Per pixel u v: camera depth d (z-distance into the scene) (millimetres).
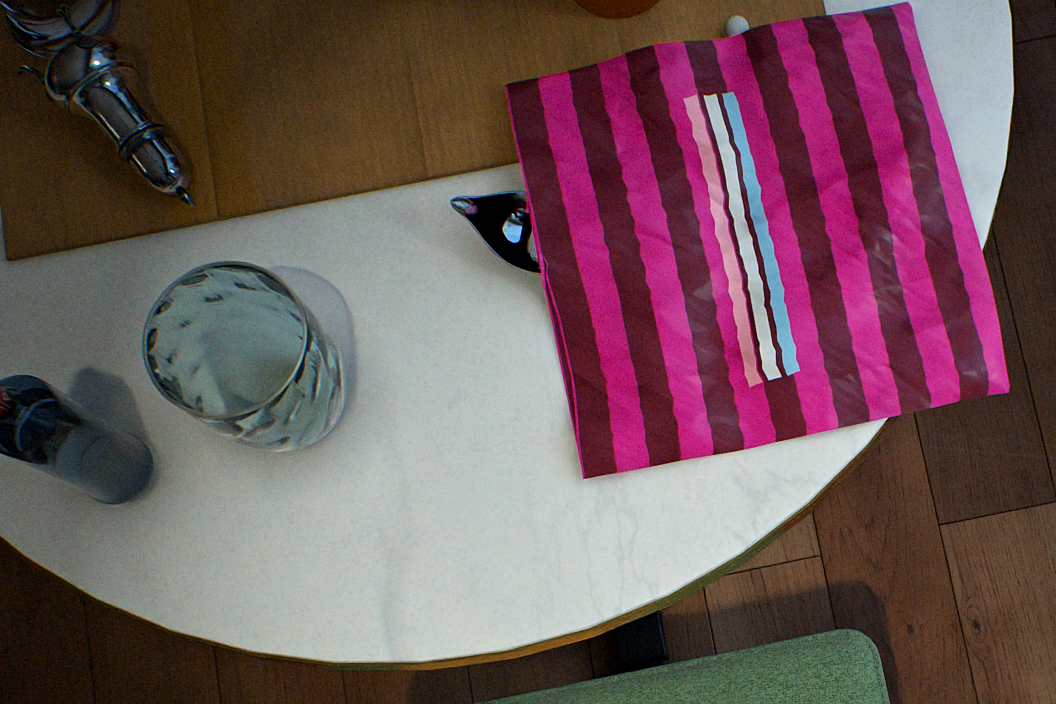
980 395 861
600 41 887
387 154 875
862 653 1119
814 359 845
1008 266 1656
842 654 1116
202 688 1578
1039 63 1700
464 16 891
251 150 876
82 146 878
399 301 864
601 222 854
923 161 860
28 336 862
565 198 857
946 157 868
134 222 869
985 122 881
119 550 838
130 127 846
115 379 856
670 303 846
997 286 1652
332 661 828
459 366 856
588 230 853
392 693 1576
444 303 863
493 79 883
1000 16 893
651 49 861
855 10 895
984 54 889
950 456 1617
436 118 879
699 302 852
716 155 860
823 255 857
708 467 844
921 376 849
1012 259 1658
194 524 841
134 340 861
